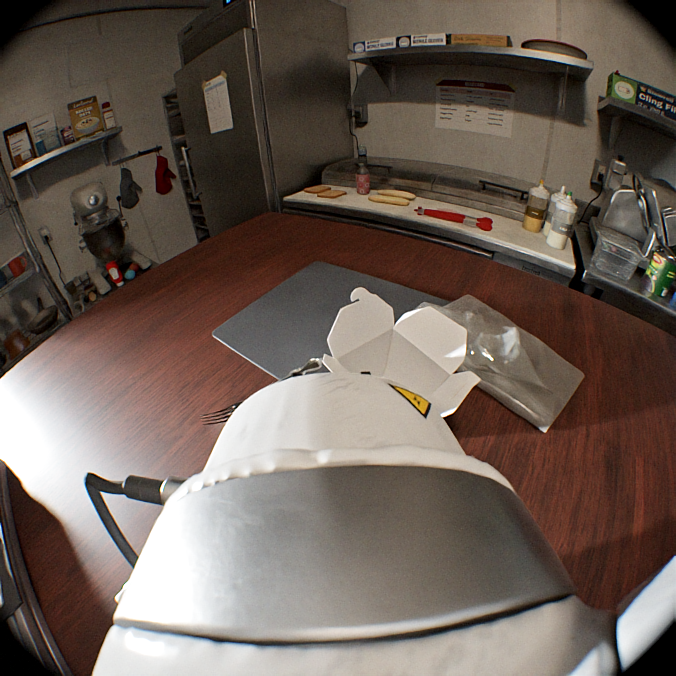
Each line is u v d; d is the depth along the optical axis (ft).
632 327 1.489
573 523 0.715
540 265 2.346
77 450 1.055
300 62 3.183
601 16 1.211
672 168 1.865
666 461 0.739
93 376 1.465
